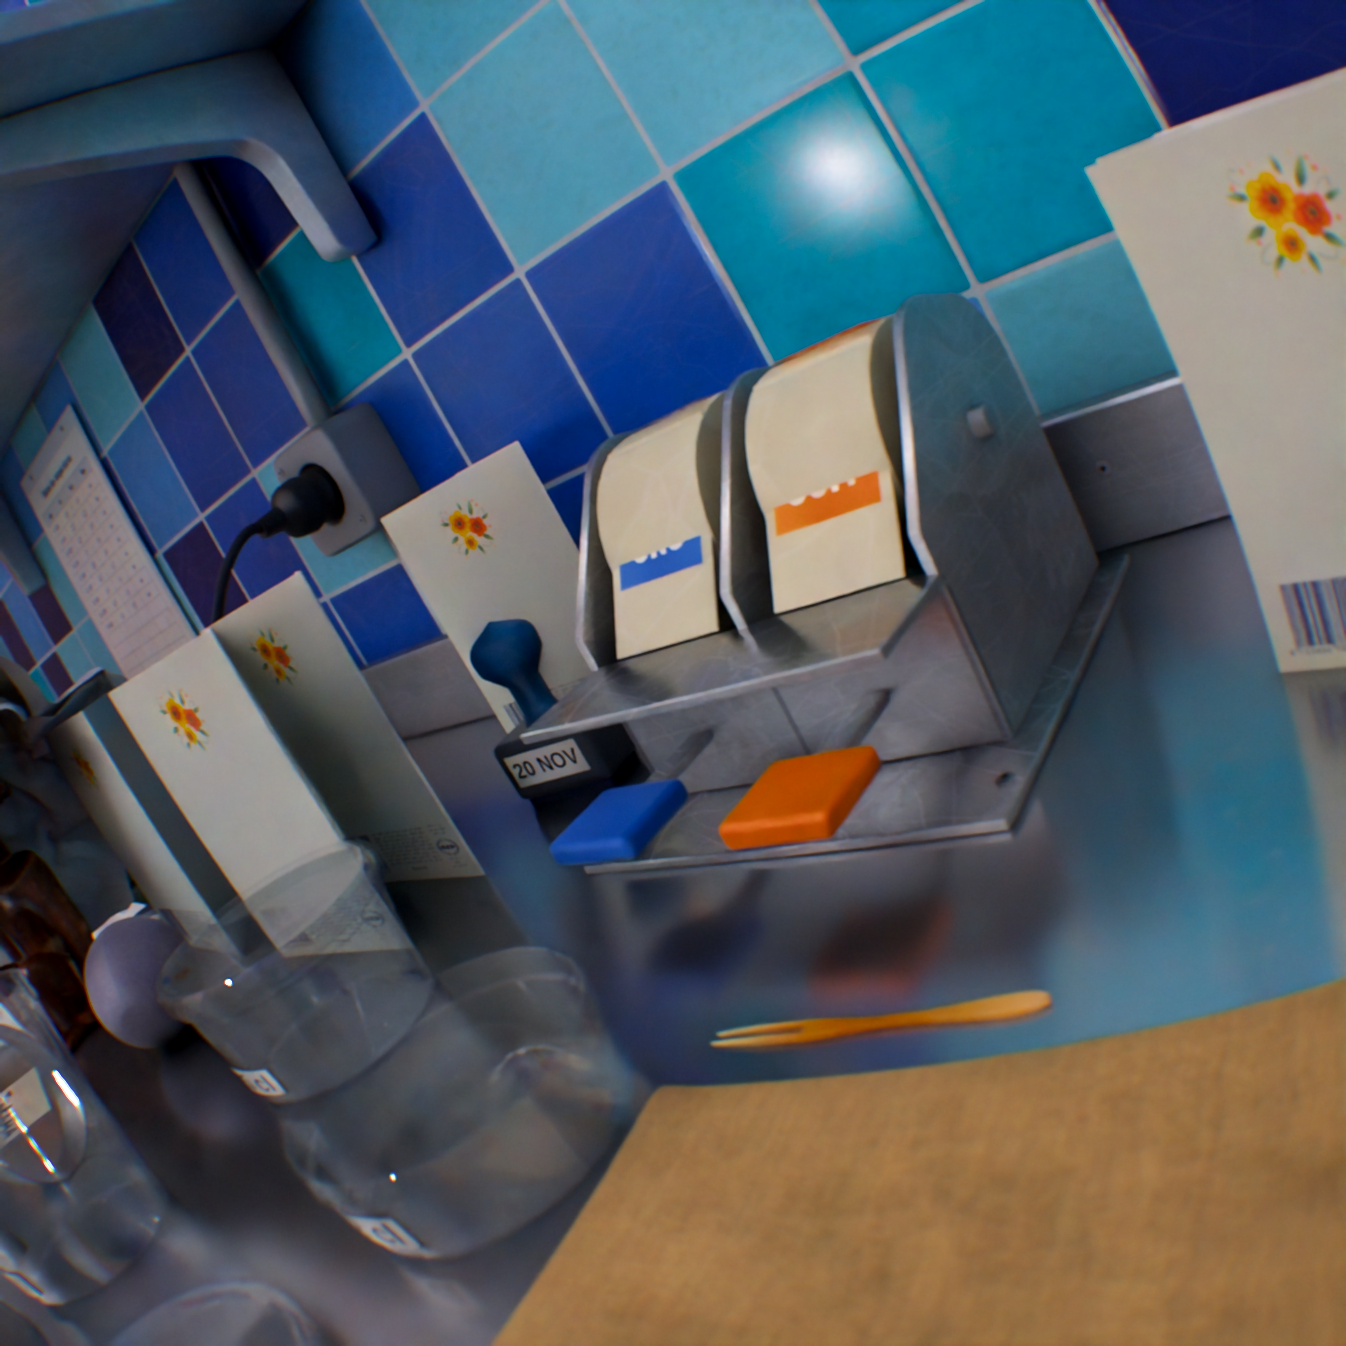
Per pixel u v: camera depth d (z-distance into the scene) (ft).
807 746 1.198
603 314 1.725
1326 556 0.782
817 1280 0.557
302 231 2.008
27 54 1.227
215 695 1.315
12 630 4.242
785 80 1.348
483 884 1.457
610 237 1.641
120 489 2.963
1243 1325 0.361
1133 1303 0.416
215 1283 0.812
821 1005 0.836
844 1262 0.561
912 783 1.072
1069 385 1.357
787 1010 0.853
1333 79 0.547
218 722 1.342
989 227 1.307
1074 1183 0.523
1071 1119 0.571
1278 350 0.722
